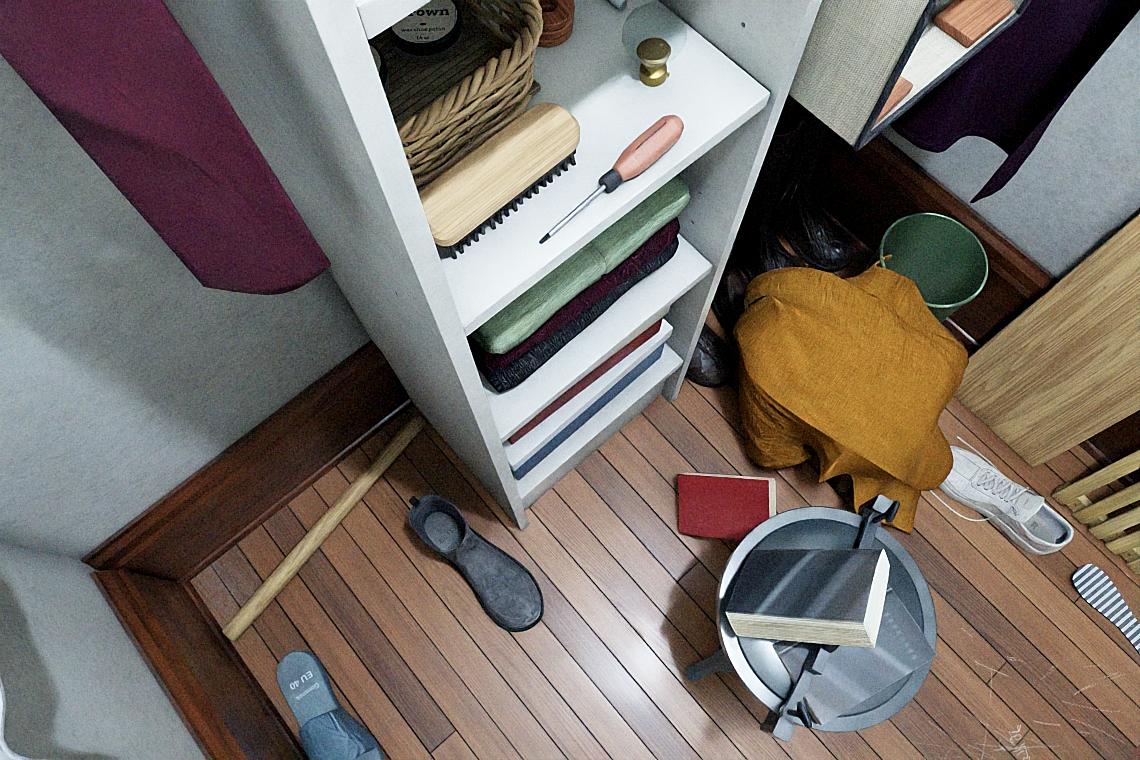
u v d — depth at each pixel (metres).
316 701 1.299
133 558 1.203
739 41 0.686
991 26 0.733
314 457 1.397
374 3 0.320
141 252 0.796
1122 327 1.166
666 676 1.332
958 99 0.923
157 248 0.807
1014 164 0.951
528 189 0.645
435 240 0.606
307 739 1.233
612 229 0.834
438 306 0.546
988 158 1.246
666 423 1.492
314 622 1.369
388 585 1.391
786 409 1.239
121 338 0.867
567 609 1.373
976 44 0.737
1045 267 1.296
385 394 1.408
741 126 0.764
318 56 0.329
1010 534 1.396
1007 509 1.355
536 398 0.933
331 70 0.327
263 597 1.355
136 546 1.195
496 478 1.069
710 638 1.353
